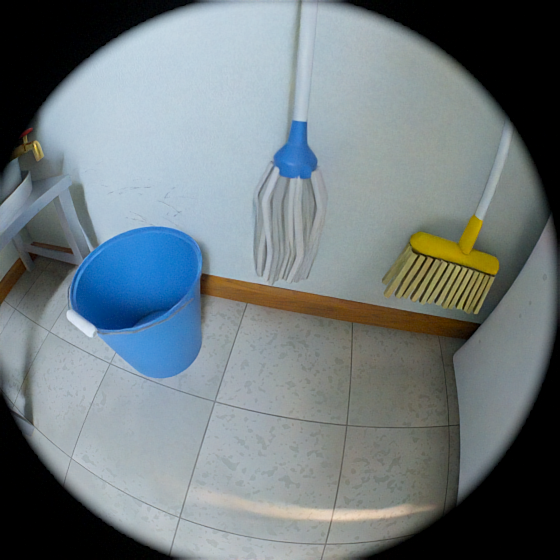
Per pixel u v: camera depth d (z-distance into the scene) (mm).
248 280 709
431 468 412
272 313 737
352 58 290
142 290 649
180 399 542
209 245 649
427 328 684
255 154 462
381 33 235
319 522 350
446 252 415
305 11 195
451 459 416
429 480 389
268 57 317
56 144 471
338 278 641
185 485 397
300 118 329
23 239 751
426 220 474
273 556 286
